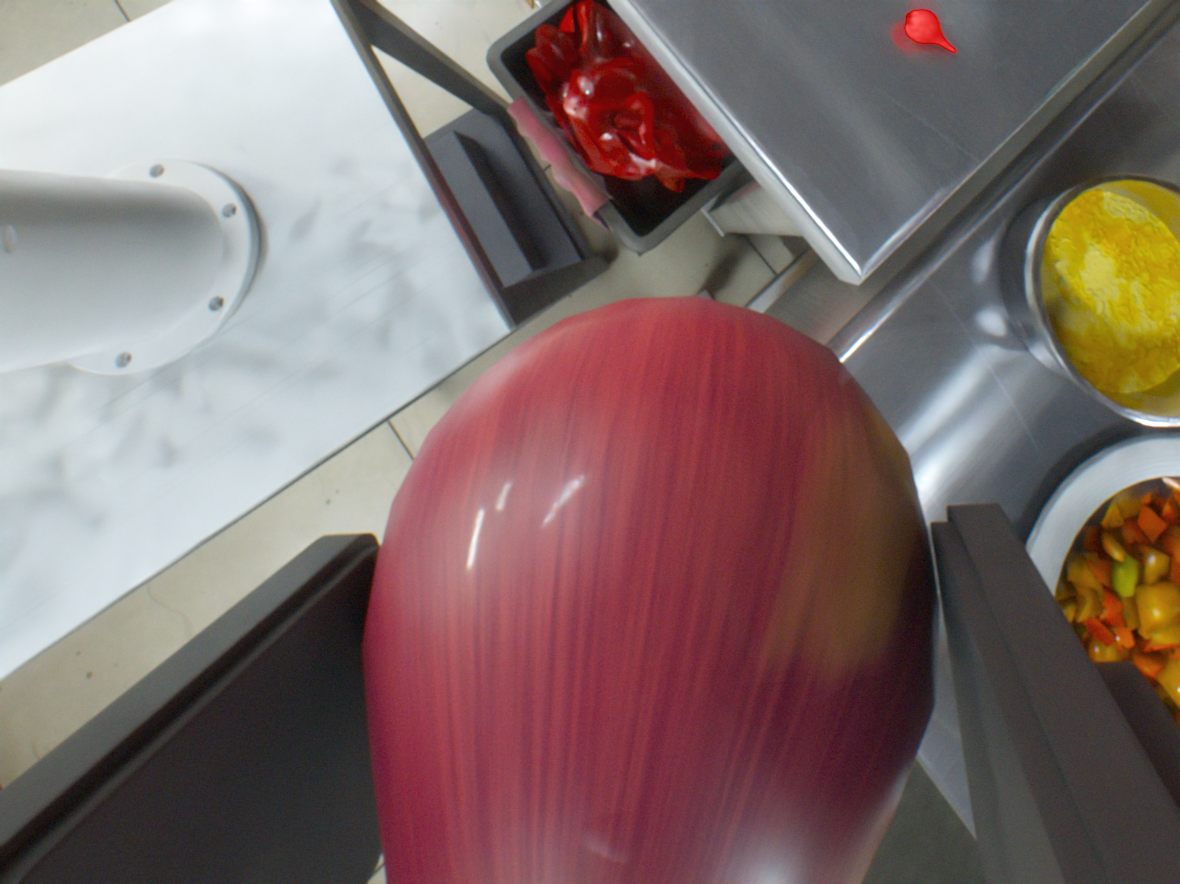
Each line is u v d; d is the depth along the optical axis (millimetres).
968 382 311
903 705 52
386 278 403
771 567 50
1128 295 311
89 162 410
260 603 60
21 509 357
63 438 367
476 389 68
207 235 382
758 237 1084
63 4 1113
